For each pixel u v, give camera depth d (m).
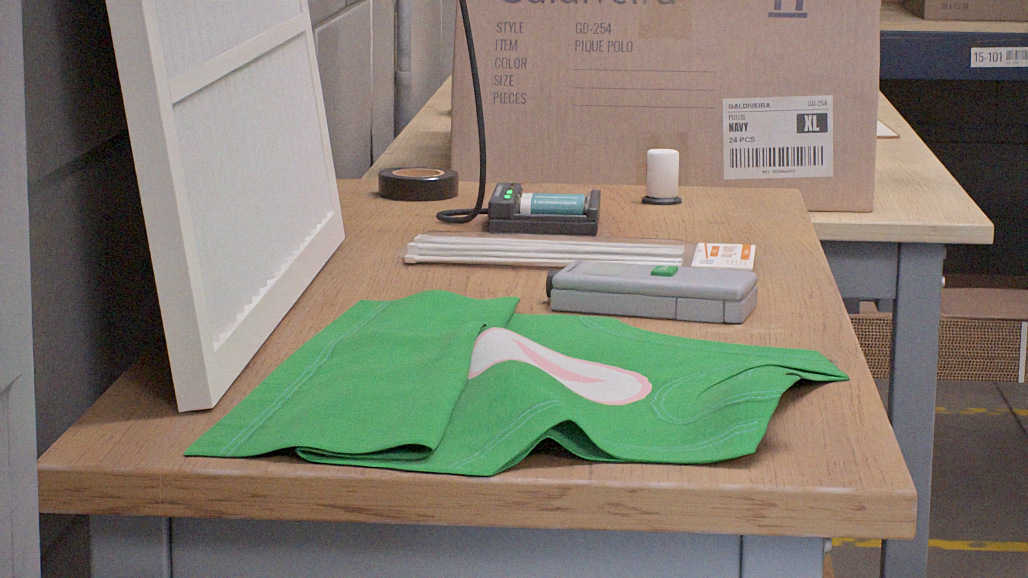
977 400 4.776
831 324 1.381
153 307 1.435
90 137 1.263
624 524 1.045
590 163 2.032
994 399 4.786
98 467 1.058
